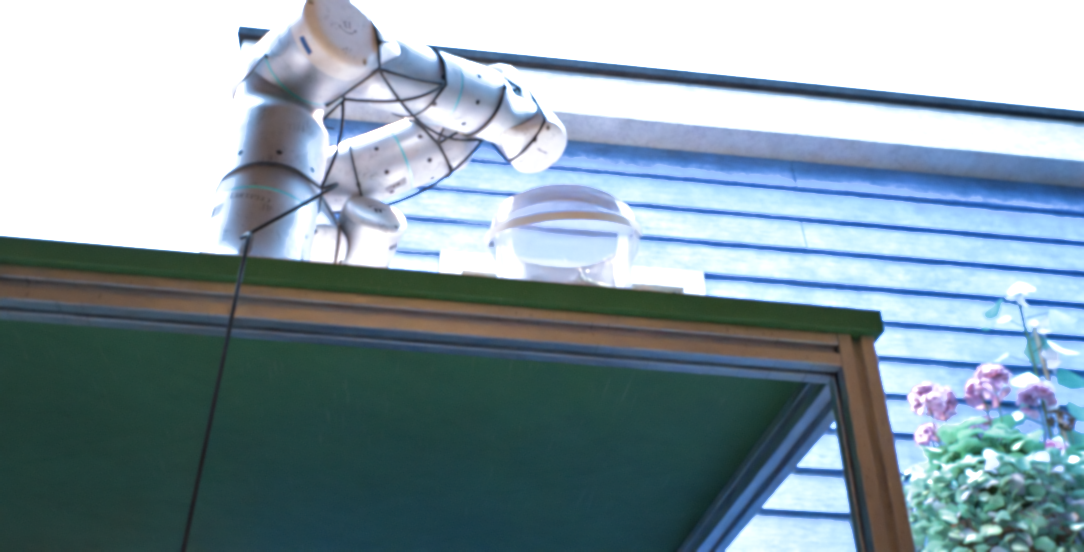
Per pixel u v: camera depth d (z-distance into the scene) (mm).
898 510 1097
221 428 1438
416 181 1649
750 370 1202
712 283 2901
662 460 1514
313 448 1489
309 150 1304
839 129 3142
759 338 1195
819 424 1316
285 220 1228
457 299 1163
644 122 3071
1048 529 1891
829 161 3209
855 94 3209
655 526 1731
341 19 1345
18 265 1110
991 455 1994
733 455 1498
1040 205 3215
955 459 2156
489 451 1493
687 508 1665
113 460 1529
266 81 1366
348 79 1360
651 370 1293
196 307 1112
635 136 3122
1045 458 1935
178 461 1530
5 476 1580
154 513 1700
